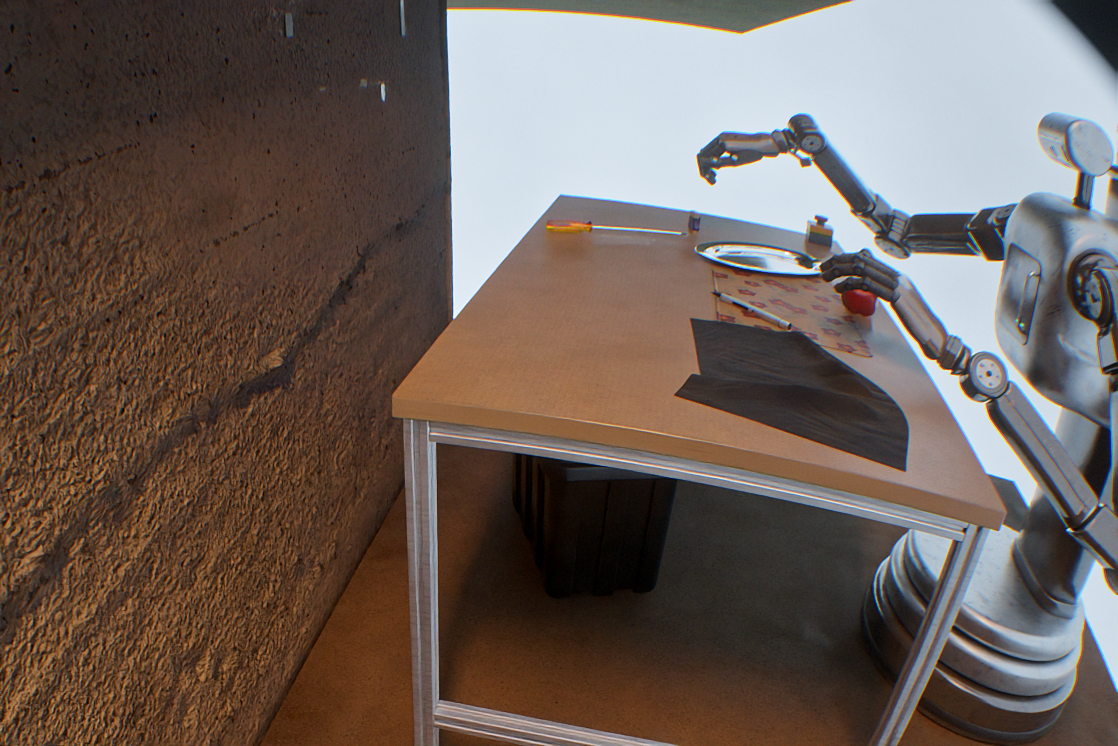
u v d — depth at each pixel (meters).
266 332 1.340
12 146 0.671
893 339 1.280
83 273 0.855
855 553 2.096
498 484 2.368
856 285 1.077
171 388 1.105
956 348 1.050
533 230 1.737
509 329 1.216
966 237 1.403
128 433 1.030
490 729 1.396
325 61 1.298
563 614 1.932
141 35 0.787
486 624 1.915
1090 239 0.923
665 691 1.735
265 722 1.669
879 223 1.638
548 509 1.810
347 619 1.946
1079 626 1.425
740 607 1.933
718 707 1.693
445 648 1.860
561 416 0.984
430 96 1.919
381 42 1.528
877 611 1.731
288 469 1.561
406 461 1.108
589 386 1.052
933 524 0.904
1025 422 1.018
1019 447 1.043
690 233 1.787
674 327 1.238
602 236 1.708
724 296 1.343
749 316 1.299
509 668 1.806
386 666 1.825
